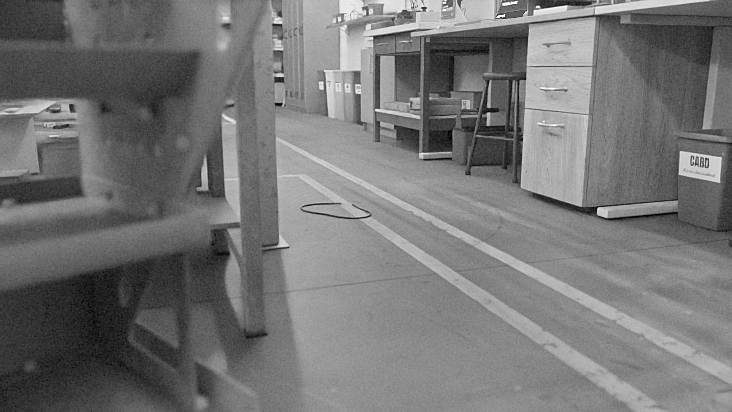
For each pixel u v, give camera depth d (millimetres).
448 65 4719
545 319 1359
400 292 1525
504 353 1197
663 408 1001
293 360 1171
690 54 2331
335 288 1554
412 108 3973
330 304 1449
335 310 1413
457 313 1394
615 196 2351
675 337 1266
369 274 1660
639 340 1252
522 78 2934
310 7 7378
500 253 1844
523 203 2527
